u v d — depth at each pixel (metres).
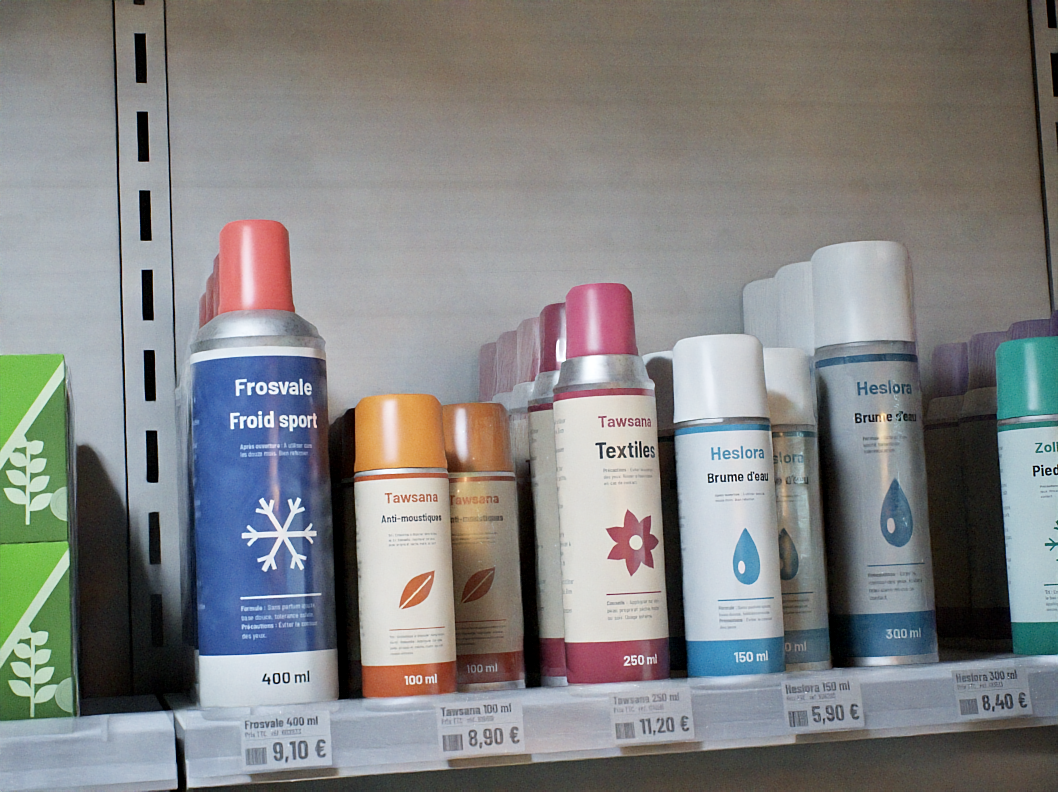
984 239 1.260
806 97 1.241
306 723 0.817
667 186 1.211
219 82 1.150
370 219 1.163
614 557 0.882
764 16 1.240
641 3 1.221
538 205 1.189
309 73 1.164
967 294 1.253
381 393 1.153
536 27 1.202
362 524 0.868
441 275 1.170
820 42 1.248
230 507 0.847
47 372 0.829
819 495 0.987
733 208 1.220
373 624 0.859
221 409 0.853
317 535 0.859
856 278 1.006
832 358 1.010
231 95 1.151
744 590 0.894
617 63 1.212
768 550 0.902
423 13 1.185
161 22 1.142
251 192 1.147
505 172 1.187
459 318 1.170
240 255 0.873
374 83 1.173
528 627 0.999
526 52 1.198
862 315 1.004
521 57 1.197
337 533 0.970
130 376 1.115
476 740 0.832
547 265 1.187
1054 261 1.268
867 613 0.989
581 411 0.892
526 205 1.188
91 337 1.115
